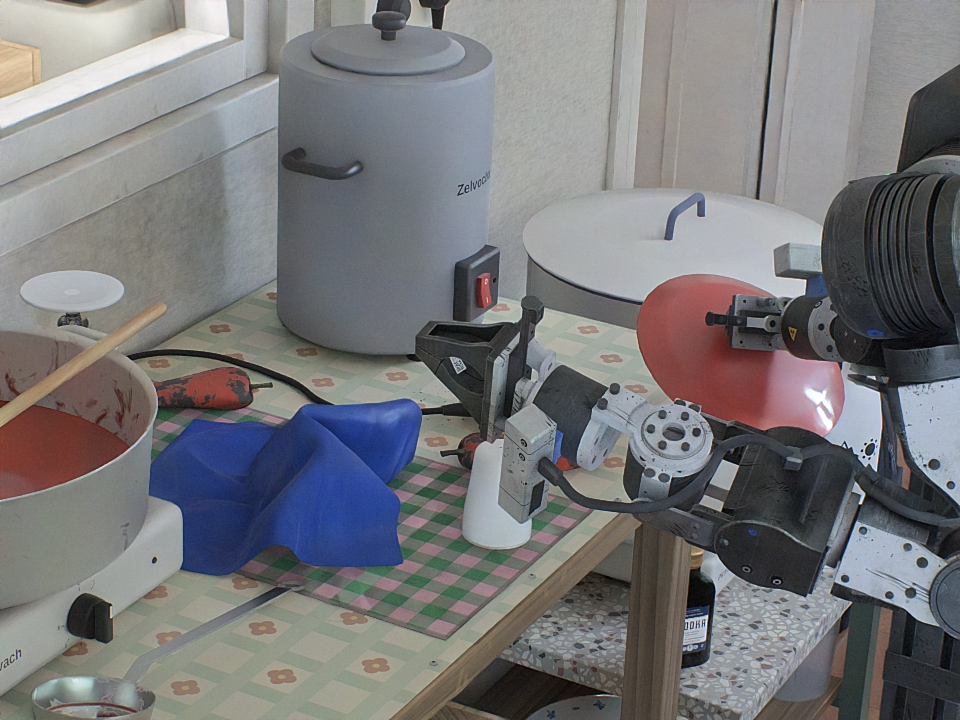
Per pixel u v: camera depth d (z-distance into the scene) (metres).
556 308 2.639
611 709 2.960
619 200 2.789
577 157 3.039
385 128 2.132
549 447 1.577
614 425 1.586
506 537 1.913
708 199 2.802
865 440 2.831
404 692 1.720
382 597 1.840
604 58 3.042
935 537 1.556
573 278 2.599
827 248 1.512
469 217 2.210
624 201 2.781
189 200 2.274
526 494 1.596
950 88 1.614
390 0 2.417
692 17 3.982
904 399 1.522
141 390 1.781
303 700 1.704
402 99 2.123
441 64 2.163
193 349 2.254
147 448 1.716
